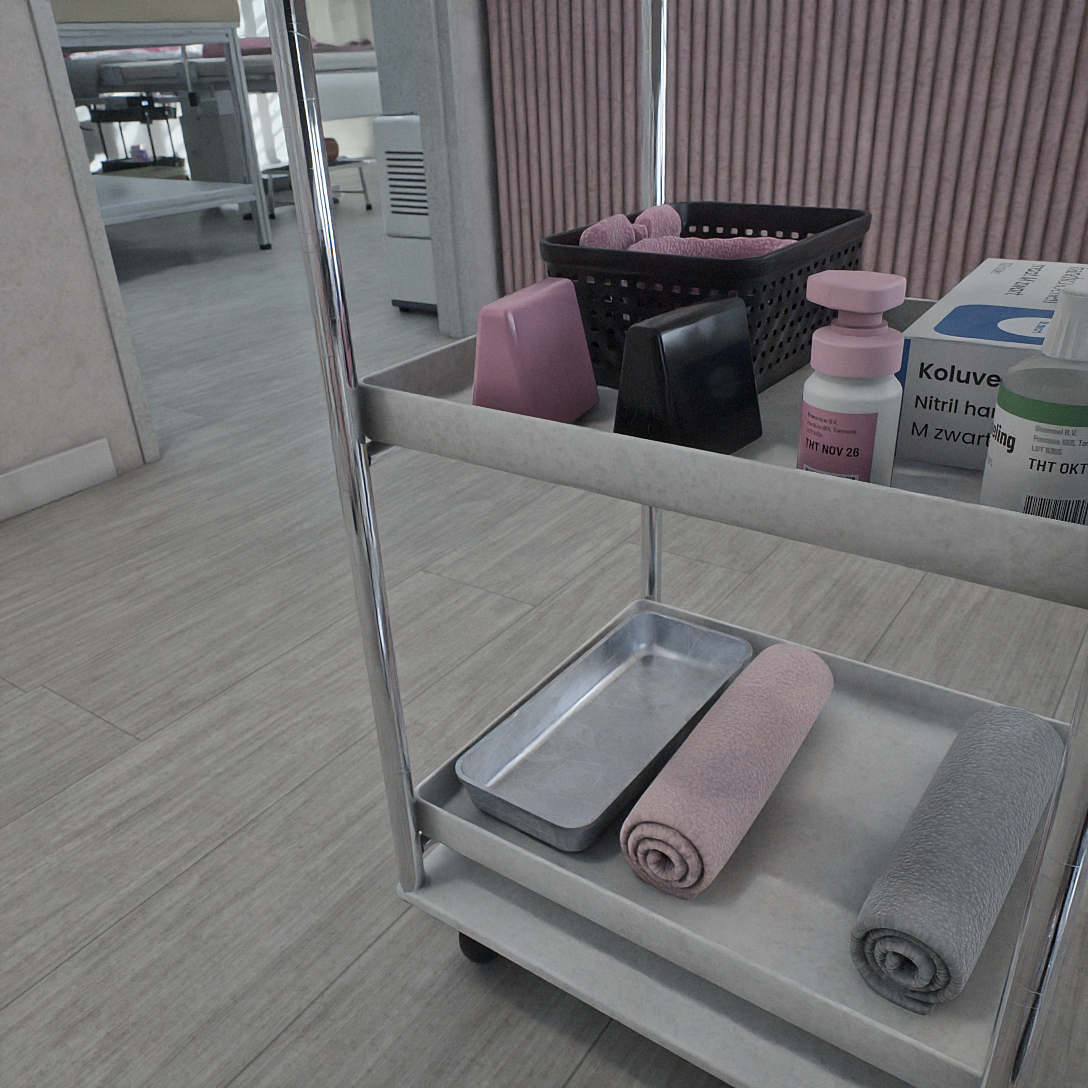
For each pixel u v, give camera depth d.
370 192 5.094
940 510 0.369
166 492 1.588
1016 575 0.362
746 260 0.505
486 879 0.689
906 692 0.772
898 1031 0.525
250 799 0.914
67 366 1.551
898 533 0.382
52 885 0.827
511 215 2.279
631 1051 0.668
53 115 1.445
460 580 1.279
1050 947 0.396
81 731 1.020
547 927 0.649
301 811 0.896
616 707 0.793
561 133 2.126
